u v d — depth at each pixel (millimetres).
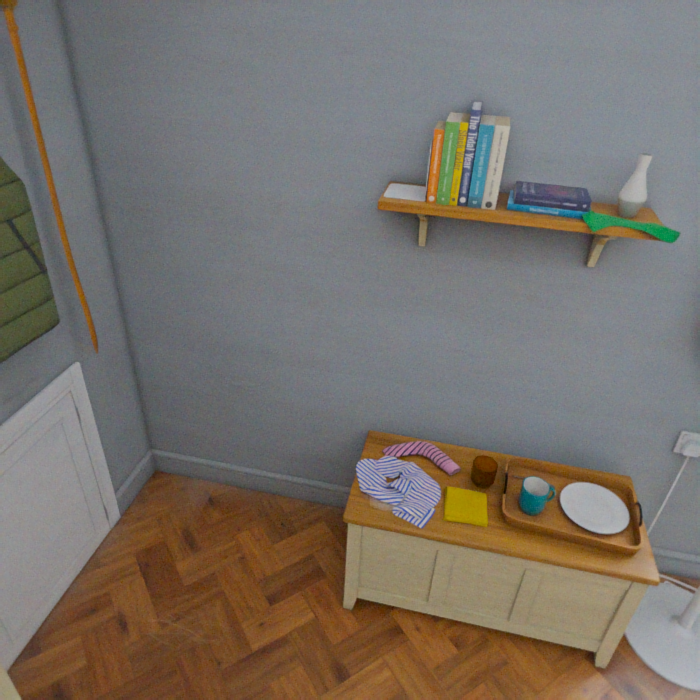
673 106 1331
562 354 1735
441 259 1658
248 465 2310
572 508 1704
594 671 1779
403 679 1733
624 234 1325
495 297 1684
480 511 1688
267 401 2103
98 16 1509
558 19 1291
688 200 1430
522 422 1901
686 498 1918
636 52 1291
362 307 1802
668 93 1319
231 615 1886
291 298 1842
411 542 1680
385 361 1892
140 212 1796
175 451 2363
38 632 1808
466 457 1897
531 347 1745
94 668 1721
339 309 1824
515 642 1849
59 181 1621
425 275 1696
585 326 1670
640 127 1368
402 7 1345
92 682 1686
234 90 1533
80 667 1722
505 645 1839
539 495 1717
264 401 2106
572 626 1732
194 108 1583
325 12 1386
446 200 1399
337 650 1801
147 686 1684
